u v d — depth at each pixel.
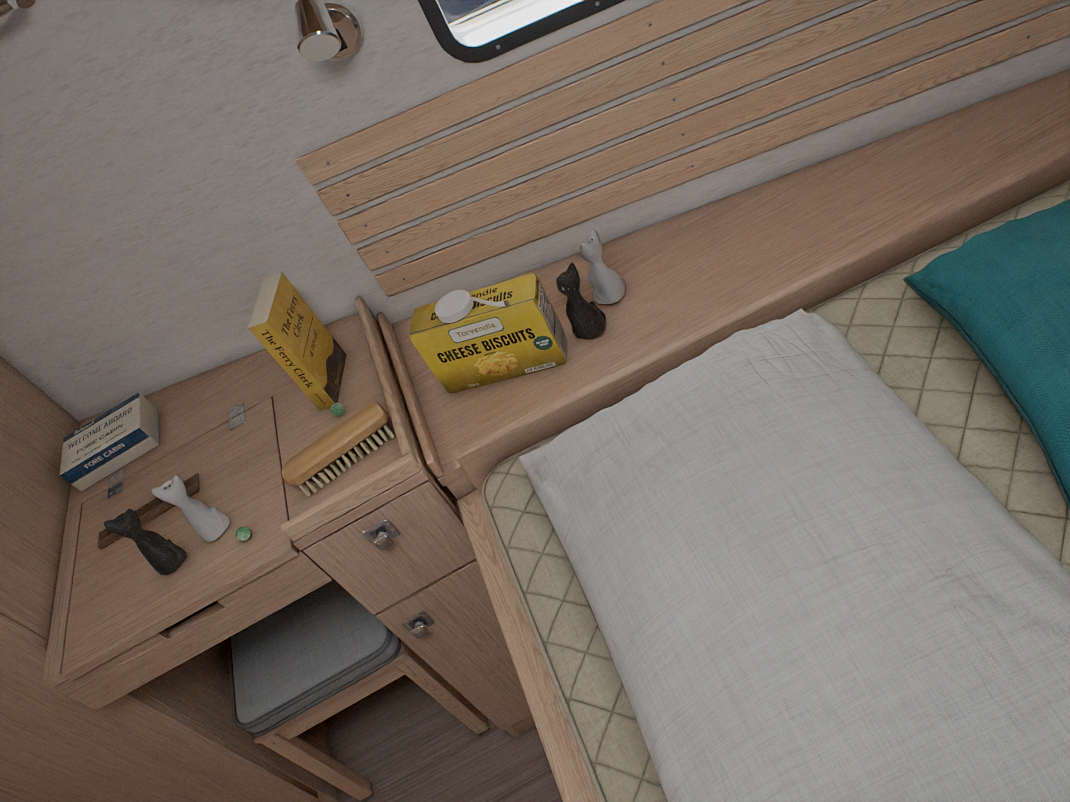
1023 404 0.764
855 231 1.104
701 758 0.624
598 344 1.150
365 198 1.202
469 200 1.229
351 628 1.378
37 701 1.162
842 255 1.084
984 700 0.568
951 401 0.867
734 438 0.749
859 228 1.105
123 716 1.242
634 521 0.752
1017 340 0.771
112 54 1.031
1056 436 0.718
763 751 0.595
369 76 1.083
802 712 0.598
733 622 0.646
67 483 1.343
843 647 0.606
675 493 0.737
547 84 1.105
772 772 0.588
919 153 1.159
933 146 1.157
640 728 0.693
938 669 0.581
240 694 1.380
